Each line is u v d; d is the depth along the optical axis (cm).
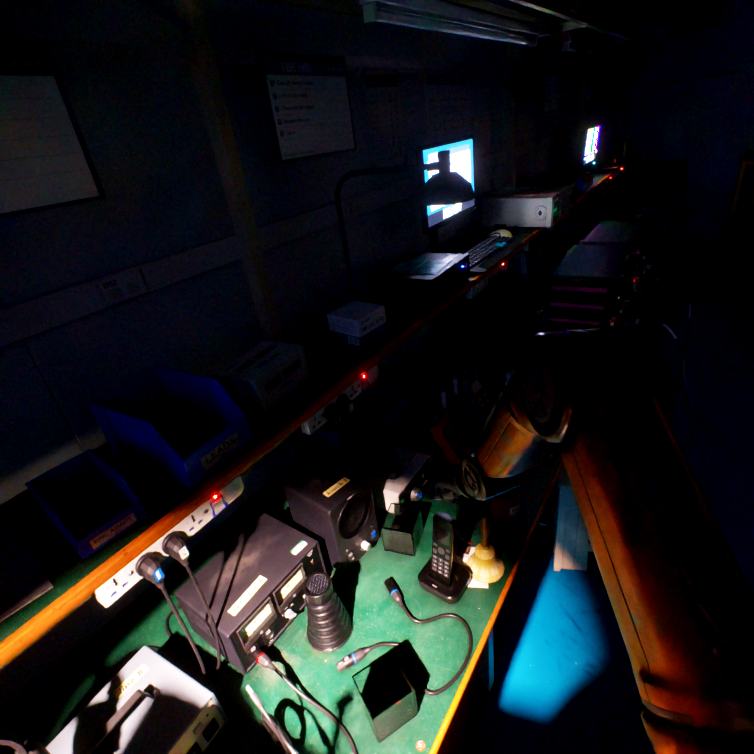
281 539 98.6
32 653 93.5
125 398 90.4
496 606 93.7
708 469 213.7
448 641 88.5
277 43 117.8
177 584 107.4
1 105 66.7
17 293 81.2
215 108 93.9
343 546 100.8
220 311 117.2
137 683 78.3
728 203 489.9
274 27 116.2
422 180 156.0
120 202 92.8
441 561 95.0
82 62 75.2
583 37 232.6
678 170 481.8
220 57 94.2
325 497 98.3
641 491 30.8
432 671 84.1
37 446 87.9
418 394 168.7
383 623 93.2
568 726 132.7
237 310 121.6
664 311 368.6
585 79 327.1
